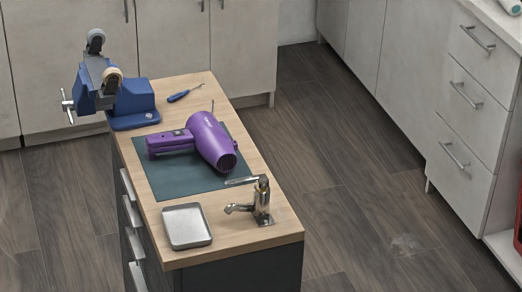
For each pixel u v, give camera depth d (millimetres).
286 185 3385
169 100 2234
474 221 3016
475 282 2980
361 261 3051
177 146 2031
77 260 3014
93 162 3468
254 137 3637
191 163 2039
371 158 3542
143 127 2155
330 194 3347
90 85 2074
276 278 1923
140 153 2065
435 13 3104
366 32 3693
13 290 2887
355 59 3856
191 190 1958
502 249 2961
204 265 1820
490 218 2969
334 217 3239
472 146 2937
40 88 3337
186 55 3481
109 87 2016
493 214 2962
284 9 4148
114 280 2941
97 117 3507
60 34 3231
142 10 3293
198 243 1803
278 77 4028
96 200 3278
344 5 3858
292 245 1877
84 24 3242
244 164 2042
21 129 3415
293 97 3894
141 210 1928
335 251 3089
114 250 3061
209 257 1811
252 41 3552
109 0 3220
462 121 2970
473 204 3002
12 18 3125
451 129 3054
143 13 3302
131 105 2158
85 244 3081
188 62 3504
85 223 3171
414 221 3232
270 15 3507
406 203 3316
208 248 1809
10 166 3431
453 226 3215
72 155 3501
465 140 2974
